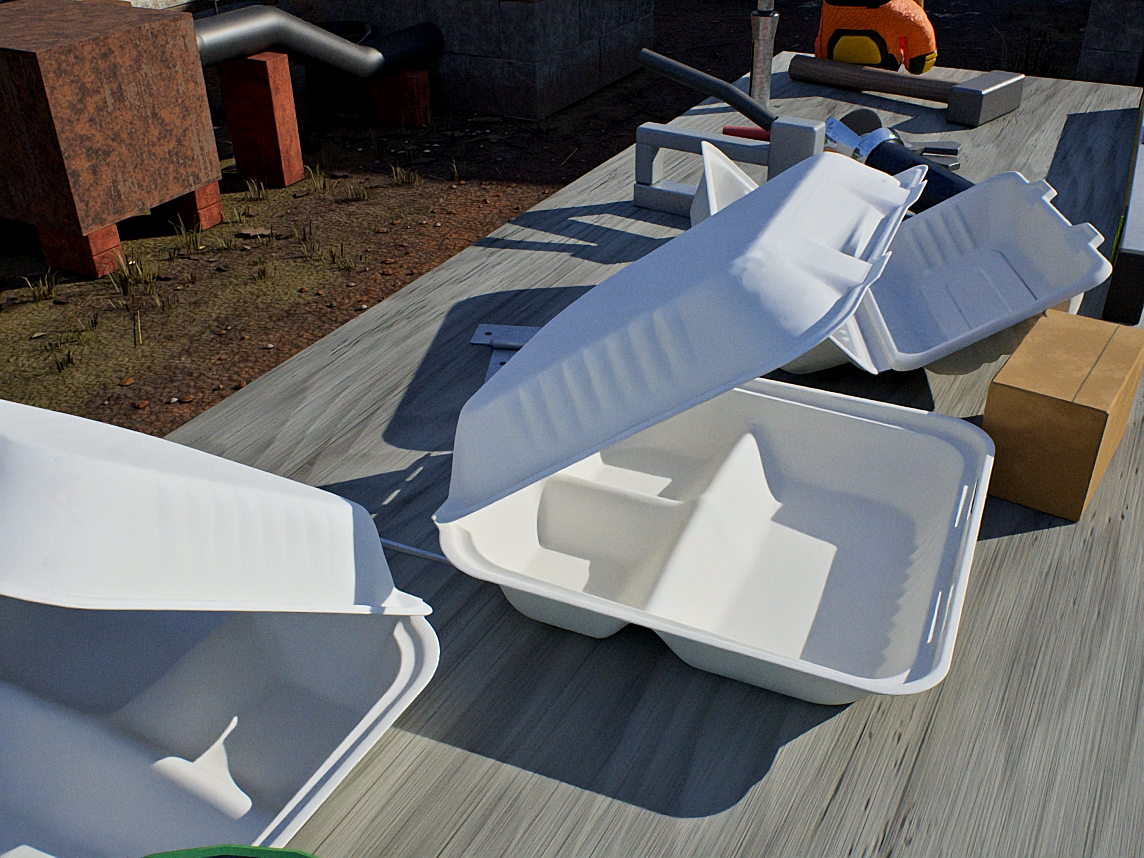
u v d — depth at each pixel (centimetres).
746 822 43.7
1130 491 62.5
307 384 74.7
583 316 53.6
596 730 48.0
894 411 61.7
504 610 54.7
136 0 486.2
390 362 77.2
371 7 404.4
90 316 262.6
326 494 45.3
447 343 79.6
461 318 83.0
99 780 43.6
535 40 378.7
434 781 45.7
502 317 83.1
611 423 44.8
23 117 263.0
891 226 46.1
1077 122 122.8
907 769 45.8
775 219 44.1
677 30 516.9
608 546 57.9
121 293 273.6
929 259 85.8
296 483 46.8
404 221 312.3
